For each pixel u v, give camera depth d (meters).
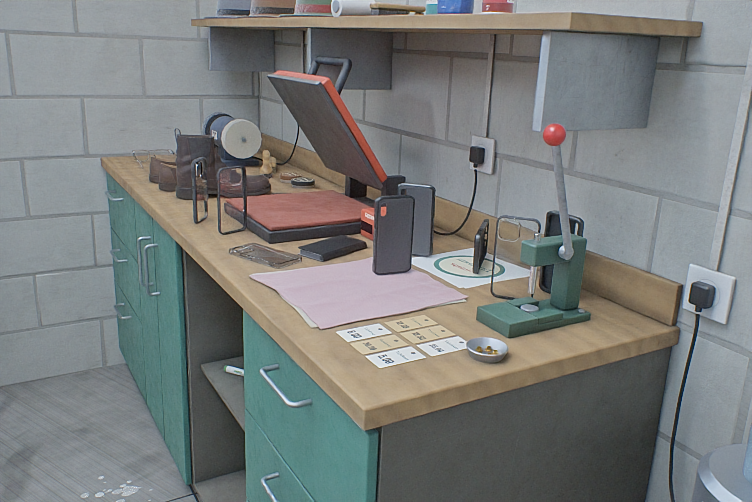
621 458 1.275
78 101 2.589
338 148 1.800
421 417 0.990
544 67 1.107
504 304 1.240
